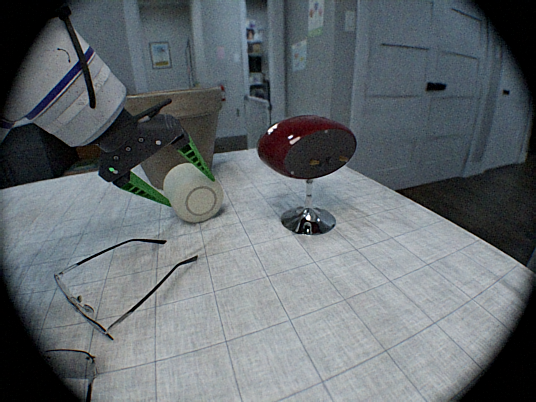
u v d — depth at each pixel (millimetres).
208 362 212
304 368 205
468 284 276
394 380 188
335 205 472
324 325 244
